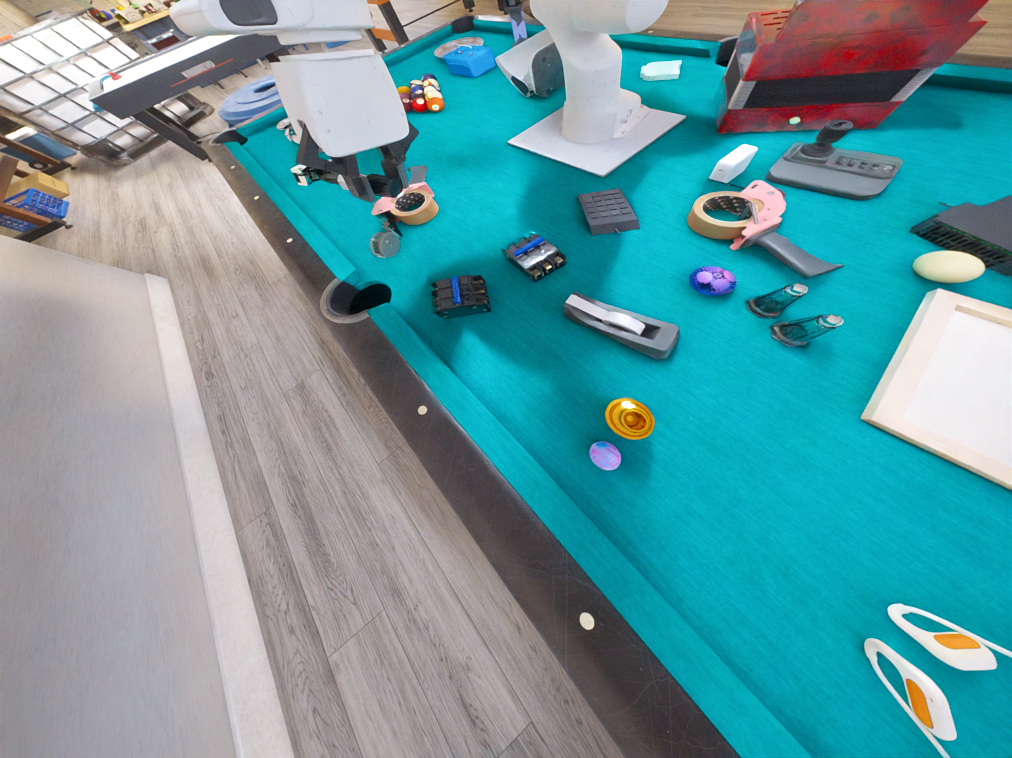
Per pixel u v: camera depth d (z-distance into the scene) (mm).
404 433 471
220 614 883
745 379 443
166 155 3245
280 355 1470
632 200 678
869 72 554
